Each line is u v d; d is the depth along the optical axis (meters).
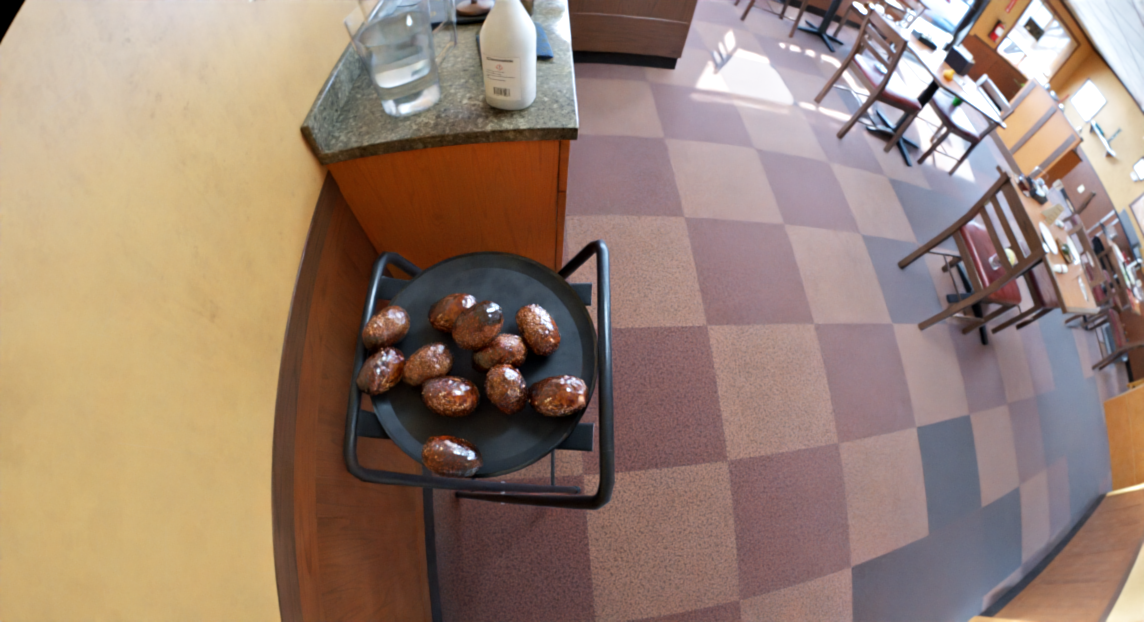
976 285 1.302
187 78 0.216
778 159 1.875
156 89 0.176
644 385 1.424
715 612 1.199
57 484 0.102
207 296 0.332
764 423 1.422
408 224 0.805
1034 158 2.220
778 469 1.374
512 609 1.151
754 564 1.261
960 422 1.519
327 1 0.444
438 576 1.159
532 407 0.567
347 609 0.577
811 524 1.319
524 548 1.219
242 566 0.340
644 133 1.818
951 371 1.602
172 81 0.194
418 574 0.998
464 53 0.658
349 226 0.720
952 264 1.722
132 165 0.179
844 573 1.265
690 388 1.436
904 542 1.316
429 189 0.714
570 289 0.639
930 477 1.416
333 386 0.665
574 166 1.703
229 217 0.358
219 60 0.256
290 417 0.507
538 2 0.754
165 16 0.136
